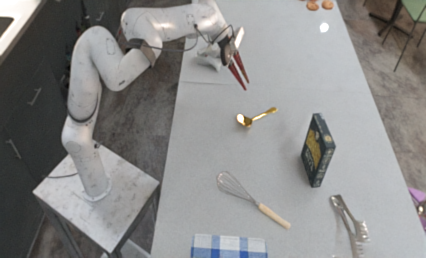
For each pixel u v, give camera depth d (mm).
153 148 2561
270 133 1295
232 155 1223
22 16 1797
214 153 1228
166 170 1176
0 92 1616
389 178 1170
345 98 1430
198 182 1146
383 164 1209
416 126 2757
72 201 1226
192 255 981
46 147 2071
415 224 1060
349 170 1189
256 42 1683
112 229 1159
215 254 984
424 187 2378
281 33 1739
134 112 2802
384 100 2951
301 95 1437
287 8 1903
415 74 3192
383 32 3578
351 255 992
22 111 1802
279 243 1012
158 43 878
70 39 2394
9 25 1833
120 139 2612
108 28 3102
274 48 1653
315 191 1131
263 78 1505
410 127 2748
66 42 2335
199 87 1458
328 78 1513
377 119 1353
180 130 1297
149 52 862
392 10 3952
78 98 921
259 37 1712
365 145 1265
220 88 1457
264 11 1877
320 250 1000
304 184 1149
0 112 1622
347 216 1074
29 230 1921
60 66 2262
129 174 1306
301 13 1870
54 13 2099
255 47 1656
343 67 1566
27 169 1874
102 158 1353
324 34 1740
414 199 2243
